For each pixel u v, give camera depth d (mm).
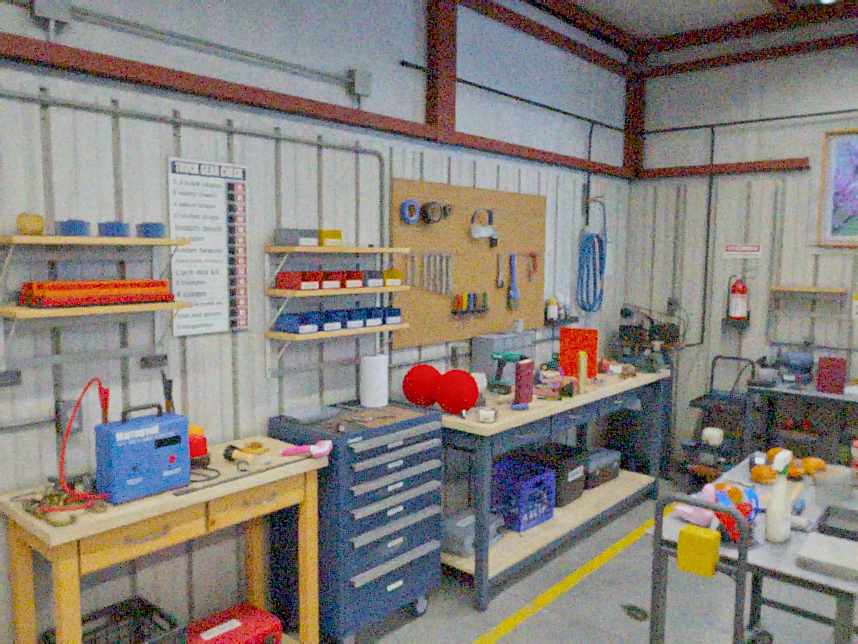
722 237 5023
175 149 2596
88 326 2386
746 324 4879
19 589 2224
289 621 3050
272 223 2930
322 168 3112
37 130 2218
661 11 4570
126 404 2525
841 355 4582
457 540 3476
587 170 4937
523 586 3508
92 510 2062
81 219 2191
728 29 4839
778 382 4549
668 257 5294
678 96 5161
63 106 2271
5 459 2221
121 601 2494
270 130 2886
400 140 3475
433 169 3683
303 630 2716
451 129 3668
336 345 3258
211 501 2329
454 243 3823
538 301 4528
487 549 3240
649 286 5415
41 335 2274
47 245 2284
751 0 4399
